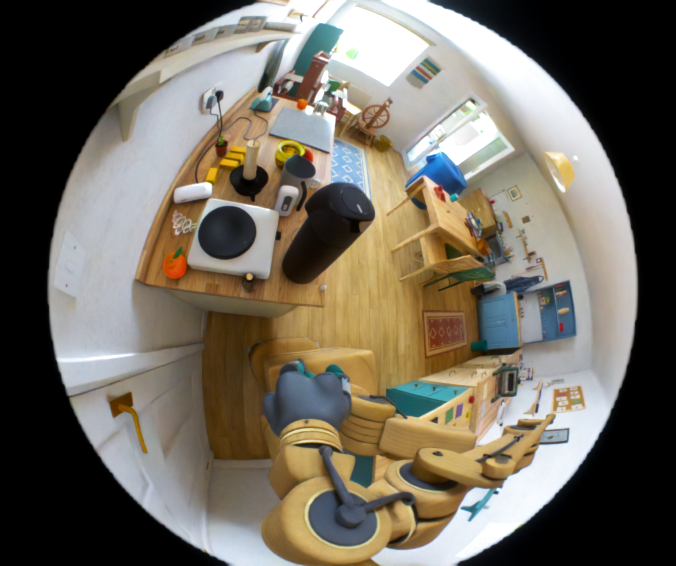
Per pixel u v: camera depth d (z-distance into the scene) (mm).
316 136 730
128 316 254
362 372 569
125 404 166
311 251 350
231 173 464
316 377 186
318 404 159
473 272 1701
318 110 774
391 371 1725
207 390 950
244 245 419
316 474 83
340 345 1530
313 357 560
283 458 91
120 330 215
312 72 771
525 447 64
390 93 1855
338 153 2123
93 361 92
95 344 114
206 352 1019
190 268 396
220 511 321
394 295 1971
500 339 2469
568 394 803
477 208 2955
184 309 679
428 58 1052
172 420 415
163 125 184
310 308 1479
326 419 149
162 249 358
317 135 736
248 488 612
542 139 881
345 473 92
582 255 1198
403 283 2089
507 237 2795
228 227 407
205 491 392
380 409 310
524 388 1685
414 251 2354
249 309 842
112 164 89
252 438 993
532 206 2198
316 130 744
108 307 173
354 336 1615
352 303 1685
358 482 726
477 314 3026
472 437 214
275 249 532
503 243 2862
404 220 2423
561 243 1695
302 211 609
